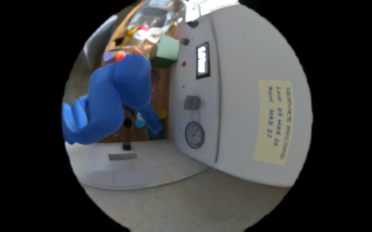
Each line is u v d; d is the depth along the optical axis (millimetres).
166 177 321
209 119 187
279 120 97
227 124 169
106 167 285
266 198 141
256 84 125
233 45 144
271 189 170
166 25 739
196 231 97
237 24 121
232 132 161
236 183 277
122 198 169
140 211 144
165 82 814
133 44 608
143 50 671
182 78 249
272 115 107
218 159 181
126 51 588
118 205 131
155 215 144
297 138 67
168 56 615
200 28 190
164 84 810
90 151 370
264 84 113
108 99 136
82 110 242
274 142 102
